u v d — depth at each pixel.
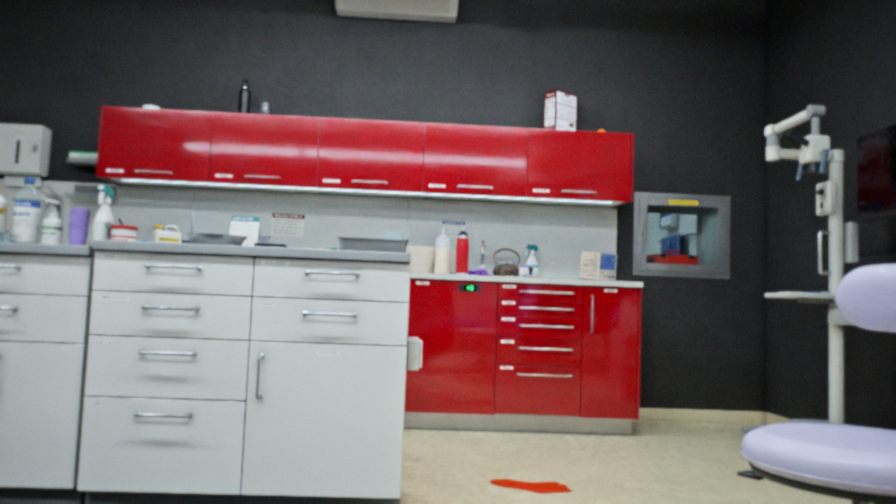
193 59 4.736
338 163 4.396
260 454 2.261
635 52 4.902
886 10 3.707
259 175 4.365
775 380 4.653
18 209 2.653
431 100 4.801
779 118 4.744
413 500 2.634
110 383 2.252
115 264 2.280
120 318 2.269
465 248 4.222
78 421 2.263
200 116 4.372
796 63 4.561
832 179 3.561
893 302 1.329
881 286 1.345
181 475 2.243
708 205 4.829
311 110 4.753
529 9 4.885
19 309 2.276
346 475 2.270
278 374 2.282
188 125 4.364
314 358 2.292
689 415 4.734
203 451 2.252
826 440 1.195
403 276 2.326
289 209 4.689
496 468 3.216
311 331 2.298
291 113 4.744
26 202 2.659
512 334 4.174
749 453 1.236
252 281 2.301
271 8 4.790
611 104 4.866
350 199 4.715
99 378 2.252
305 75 4.768
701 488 2.989
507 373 4.156
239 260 2.302
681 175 4.855
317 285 2.309
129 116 4.349
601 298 4.218
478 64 4.837
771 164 4.823
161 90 4.710
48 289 2.285
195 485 2.243
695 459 3.591
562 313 4.199
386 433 2.286
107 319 2.266
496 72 4.839
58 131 4.654
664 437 4.204
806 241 4.360
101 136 4.331
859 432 1.297
